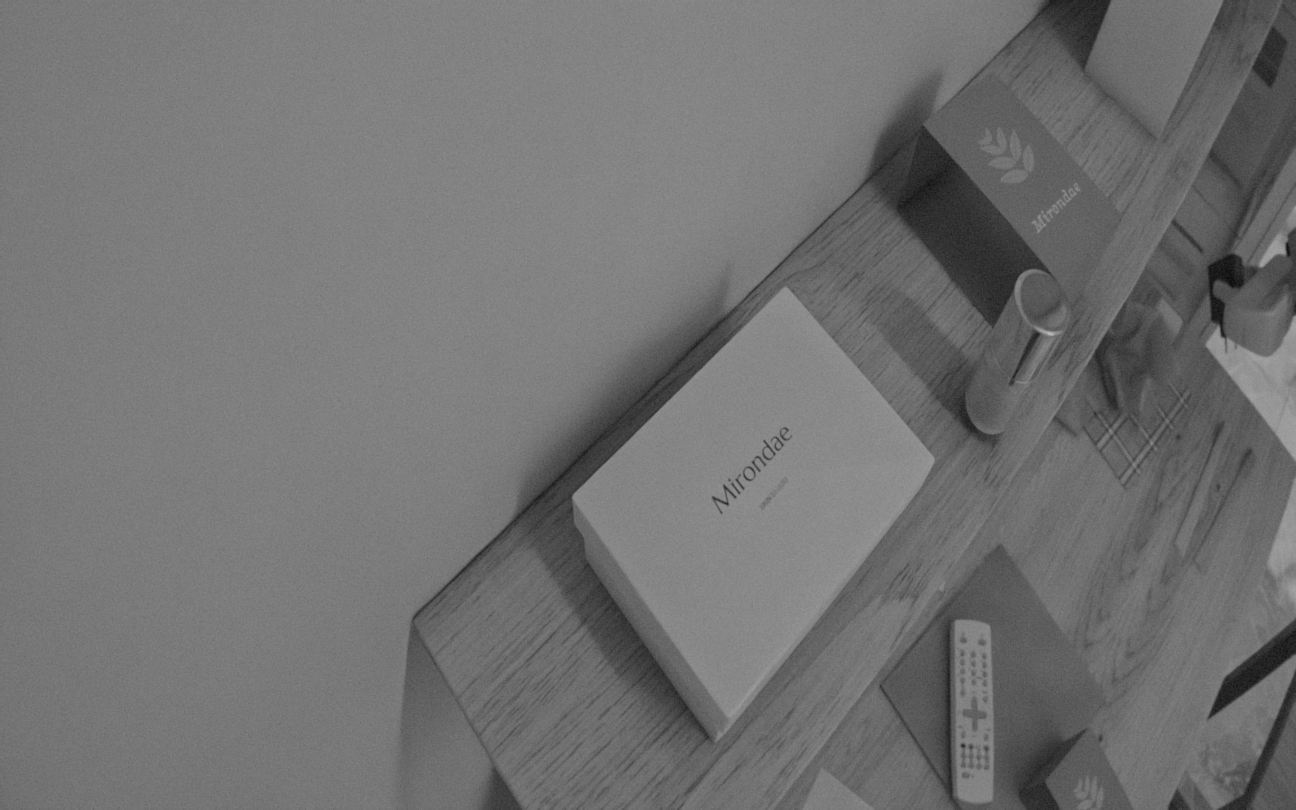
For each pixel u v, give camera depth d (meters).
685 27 0.354
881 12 0.486
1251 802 0.955
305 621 0.384
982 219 0.613
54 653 0.261
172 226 0.220
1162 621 1.050
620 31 0.324
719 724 0.402
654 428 0.452
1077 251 0.513
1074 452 1.162
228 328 0.257
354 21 0.232
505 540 0.486
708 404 0.460
